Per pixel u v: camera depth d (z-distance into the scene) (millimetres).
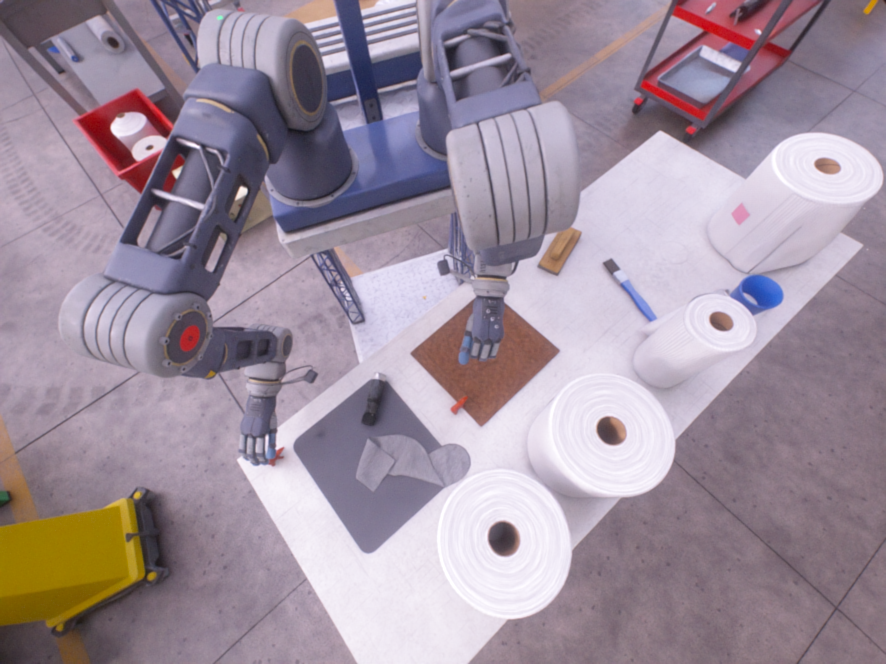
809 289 895
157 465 1618
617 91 2370
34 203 2262
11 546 1074
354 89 746
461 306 928
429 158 618
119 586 1315
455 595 695
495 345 629
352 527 747
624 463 566
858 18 2510
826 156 772
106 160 1966
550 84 2433
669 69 2115
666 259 949
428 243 1994
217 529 1505
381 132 648
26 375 1821
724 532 1406
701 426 1556
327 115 539
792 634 1285
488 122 277
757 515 1423
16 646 1393
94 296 358
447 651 663
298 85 457
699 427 1555
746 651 1273
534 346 872
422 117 589
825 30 2472
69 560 1184
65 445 1676
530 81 311
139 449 1650
